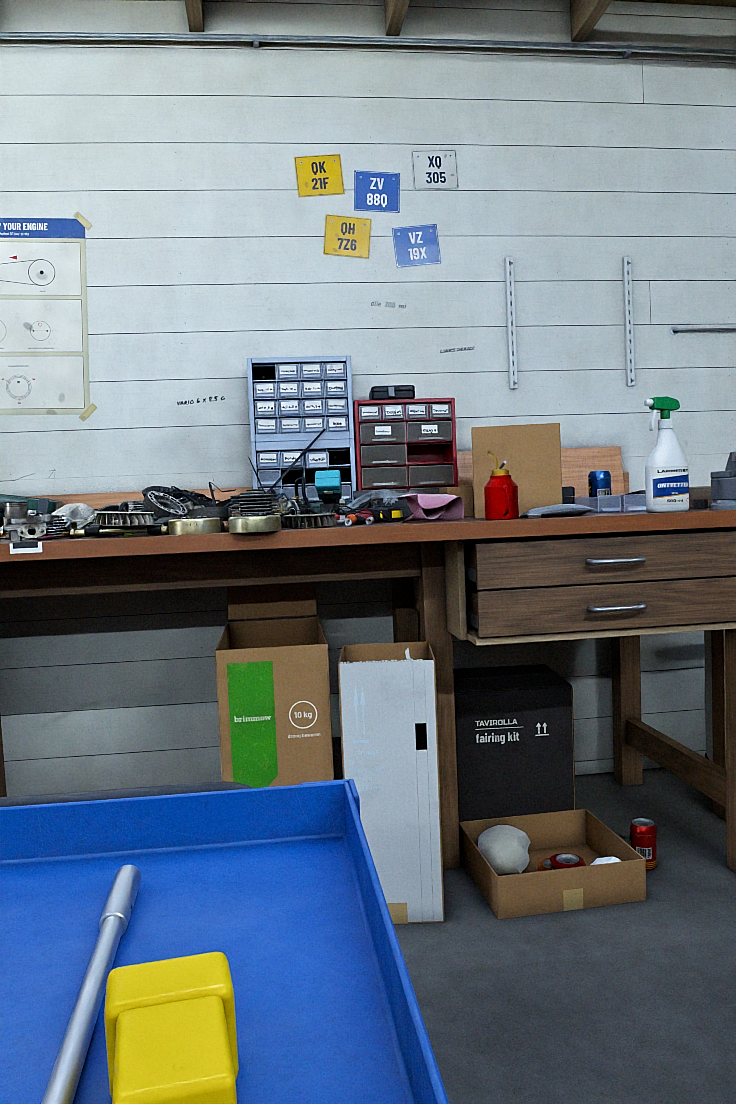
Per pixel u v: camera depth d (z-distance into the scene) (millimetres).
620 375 2790
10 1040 293
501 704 2319
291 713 1893
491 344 2732
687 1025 1484
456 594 2012
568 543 1906
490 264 2717
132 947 355
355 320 2674
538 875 1909
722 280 2820
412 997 261
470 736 2322
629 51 2695
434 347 2710
